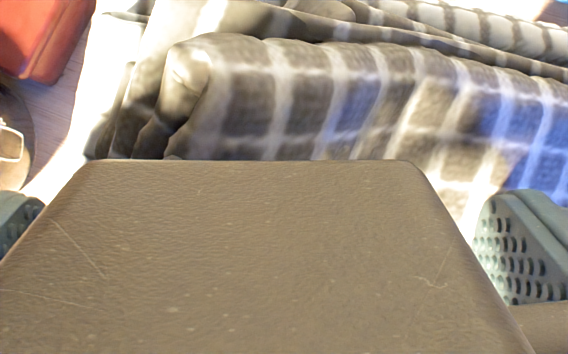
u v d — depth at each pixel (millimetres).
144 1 143
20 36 430
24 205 113
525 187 139
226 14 114
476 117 130
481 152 132
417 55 125
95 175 52
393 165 56
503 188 136
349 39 120
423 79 124
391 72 117
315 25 116
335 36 118
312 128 105
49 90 488
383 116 118
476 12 172
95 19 143
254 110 95
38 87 489
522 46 174
